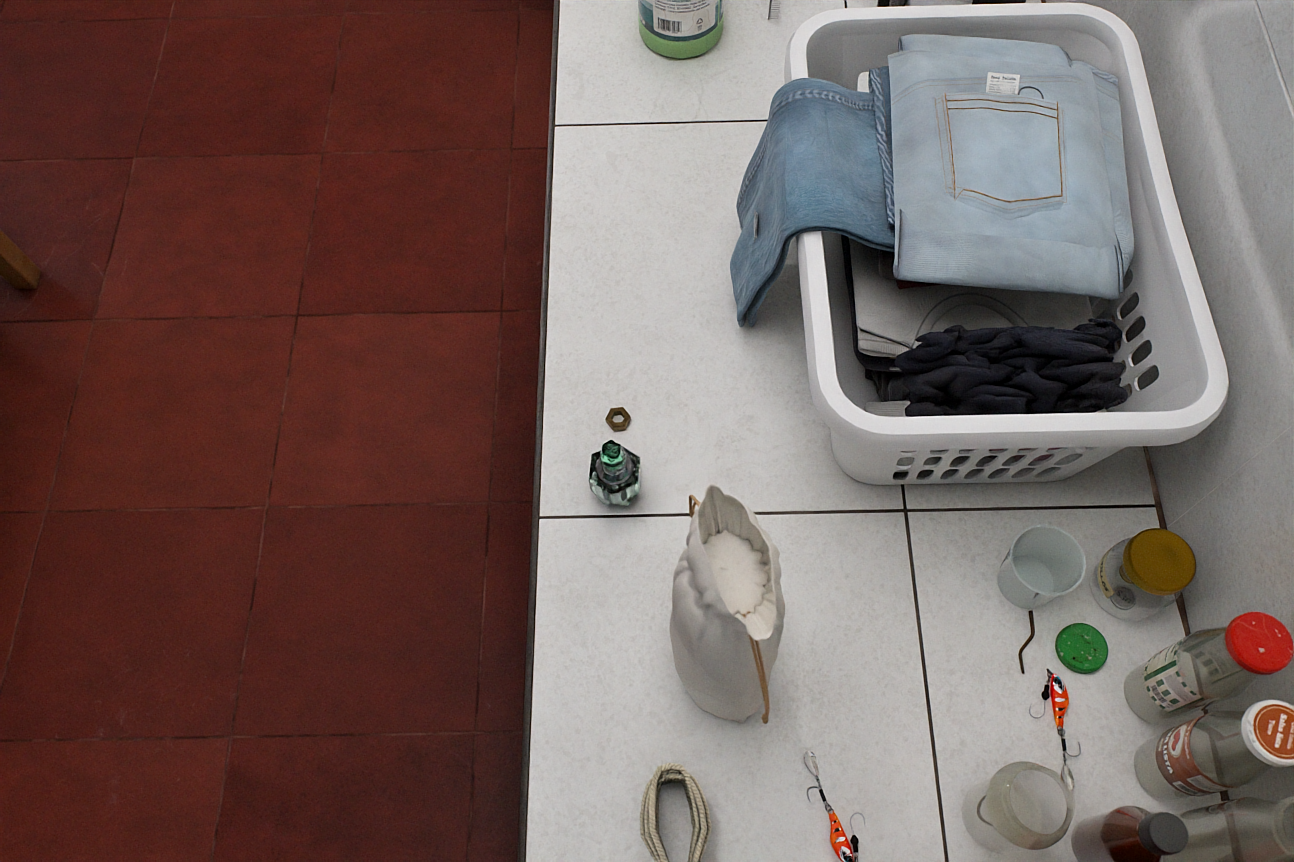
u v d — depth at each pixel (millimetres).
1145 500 1074
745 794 961
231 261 2356
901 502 1079
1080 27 1079
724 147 1279
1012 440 877
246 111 2541
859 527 1068
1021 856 934
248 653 1976
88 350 2265
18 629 2006
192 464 2145
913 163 951
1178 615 1023
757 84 1320
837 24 1074
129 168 2474
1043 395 911
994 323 1042
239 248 2370
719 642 776
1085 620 1023
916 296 1054
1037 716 985
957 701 992
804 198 971
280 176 2455
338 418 2182
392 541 2065
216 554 2061
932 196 928
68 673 1968
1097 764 965
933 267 921
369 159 2470
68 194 2446
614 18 1374
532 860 941
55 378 2238
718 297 1188
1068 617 1024
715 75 1328
